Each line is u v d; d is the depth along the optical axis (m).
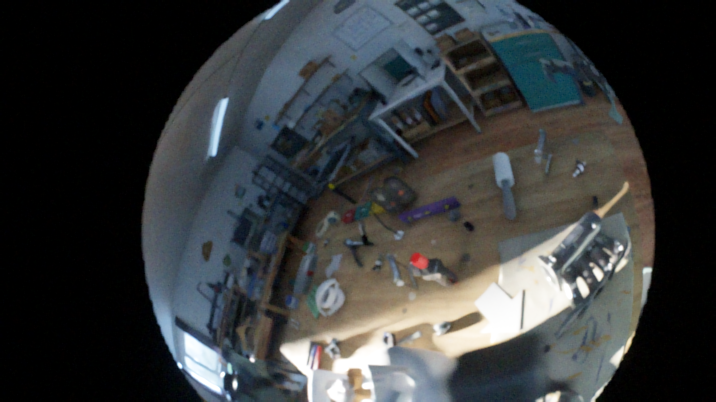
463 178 0.760
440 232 0.723
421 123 2.360
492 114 2.057
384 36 1.799
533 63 1.182
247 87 2.061
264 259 2.388
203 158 2.136
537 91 1.430
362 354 0.696
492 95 1.980
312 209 4.602
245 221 3.971
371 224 1.020
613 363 0.174
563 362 0.301
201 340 2.655
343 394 0.272
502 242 0.554
